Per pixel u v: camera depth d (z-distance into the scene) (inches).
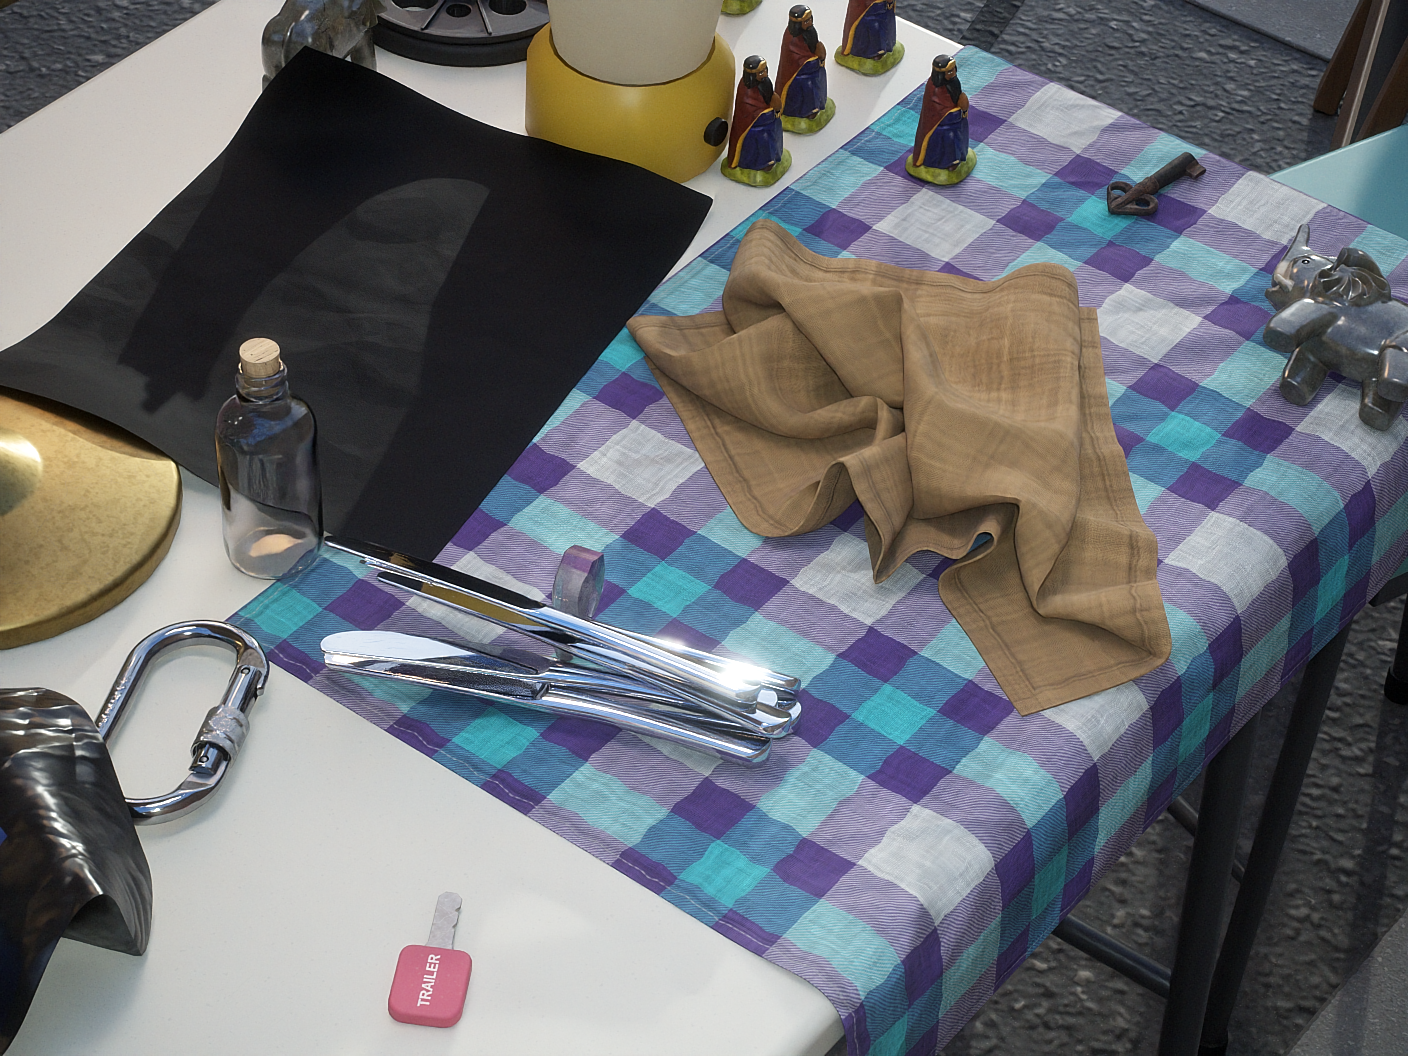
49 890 46.35
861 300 57.19
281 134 63.00
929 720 52.82
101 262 60.15
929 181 63.02
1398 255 62.18
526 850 50.43
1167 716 54.17
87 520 54.24
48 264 60.03
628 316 59.73
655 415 57.84
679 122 61.68
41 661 52.78
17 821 47.40
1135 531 55.76
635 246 61.28
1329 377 59.57
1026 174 63.52
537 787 51.33
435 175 62.51
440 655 52.27
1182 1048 75.56
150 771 51.19
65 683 52.45
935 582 55.15
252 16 66.02
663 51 60.96
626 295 60.19
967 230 62.14
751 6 66.98
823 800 51.45
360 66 62.72
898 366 57.19
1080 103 65.15
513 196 62.18
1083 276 61.32
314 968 48.54
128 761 51.32
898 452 55.52
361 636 52.47
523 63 65.35
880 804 51.44
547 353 58.87
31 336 58.27
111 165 62.25
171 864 49.85
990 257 61.58
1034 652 53.96
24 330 58.65
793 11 62.97
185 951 48.65
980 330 59.46
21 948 46.24
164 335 58.72
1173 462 57.66
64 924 46.01
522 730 52.19
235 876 49.74
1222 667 55.31
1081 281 61.21
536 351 58.91
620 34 60.55
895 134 64.23
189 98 63.92
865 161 63.54
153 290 59.61
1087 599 54.22
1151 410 58.65
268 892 49.55
